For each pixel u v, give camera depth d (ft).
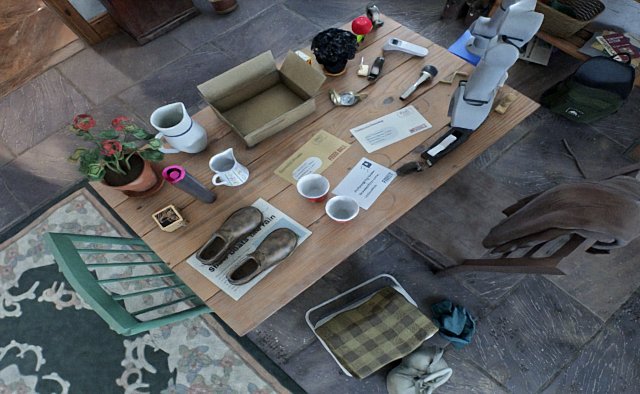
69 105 6.746
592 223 2.325
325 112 3.615
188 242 3.172
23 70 7.163
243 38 7.178
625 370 4.731
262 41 7.127
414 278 5.334
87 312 5.264
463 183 4.293
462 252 3.991
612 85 5.548
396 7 7.360
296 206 3.260
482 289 5.236
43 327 5.195
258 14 7.433
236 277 2.940
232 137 3.548
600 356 4.819
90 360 5.005
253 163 3.434
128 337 5.115
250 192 3.326
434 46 3.885
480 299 5.189
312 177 3.031
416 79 3.727
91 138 2.745
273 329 5.136
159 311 5.242
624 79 5.304
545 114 6.288
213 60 7.001
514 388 4.724
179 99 6.681
